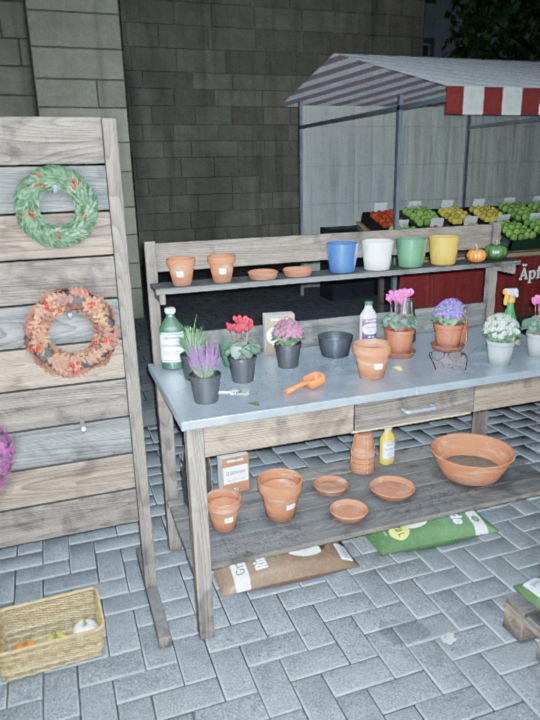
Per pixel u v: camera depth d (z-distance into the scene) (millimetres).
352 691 2005
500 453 2885
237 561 2265
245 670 2094
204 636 2233
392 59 6160
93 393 2184
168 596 2471
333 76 6963
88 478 2261
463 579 2532
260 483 2469
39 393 2121
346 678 2052
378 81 7264
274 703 1963
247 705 1957
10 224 1952
